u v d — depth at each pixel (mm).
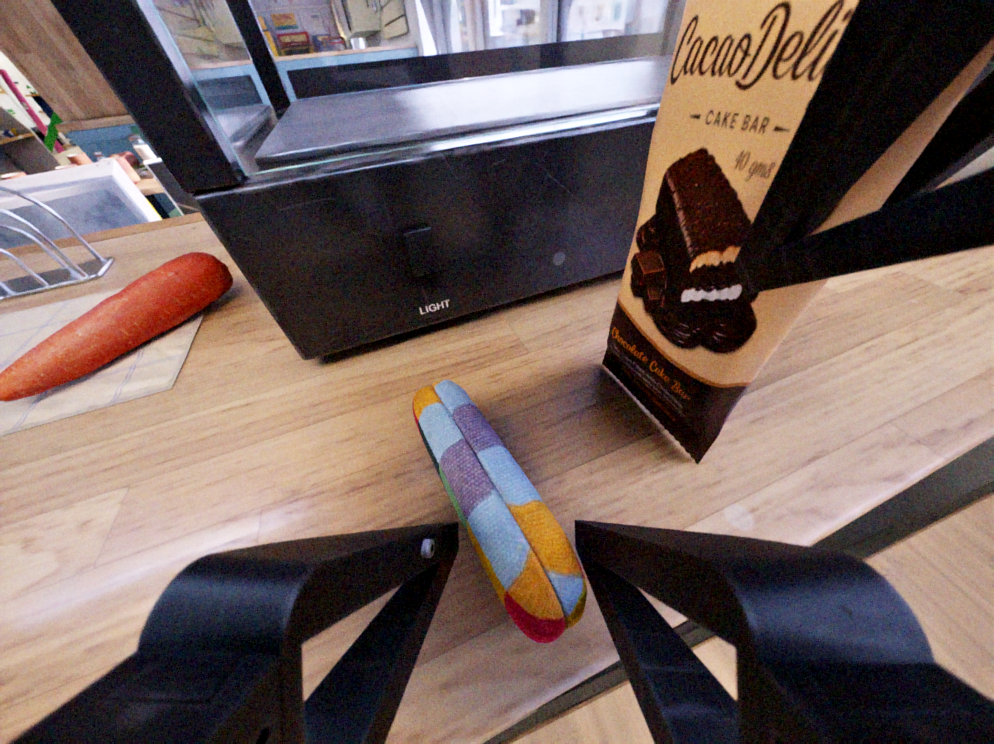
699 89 89
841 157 57
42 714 107
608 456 158
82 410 205
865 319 214
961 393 168
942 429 155
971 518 245
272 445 177
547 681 104
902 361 186
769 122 77
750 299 95
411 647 75
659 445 160
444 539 99
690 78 91
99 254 395
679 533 69
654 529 77
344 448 172
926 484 484
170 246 396
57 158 3272
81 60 1791
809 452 152
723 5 79
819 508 134
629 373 178
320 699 62
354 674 66
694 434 148
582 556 103
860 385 177
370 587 59
